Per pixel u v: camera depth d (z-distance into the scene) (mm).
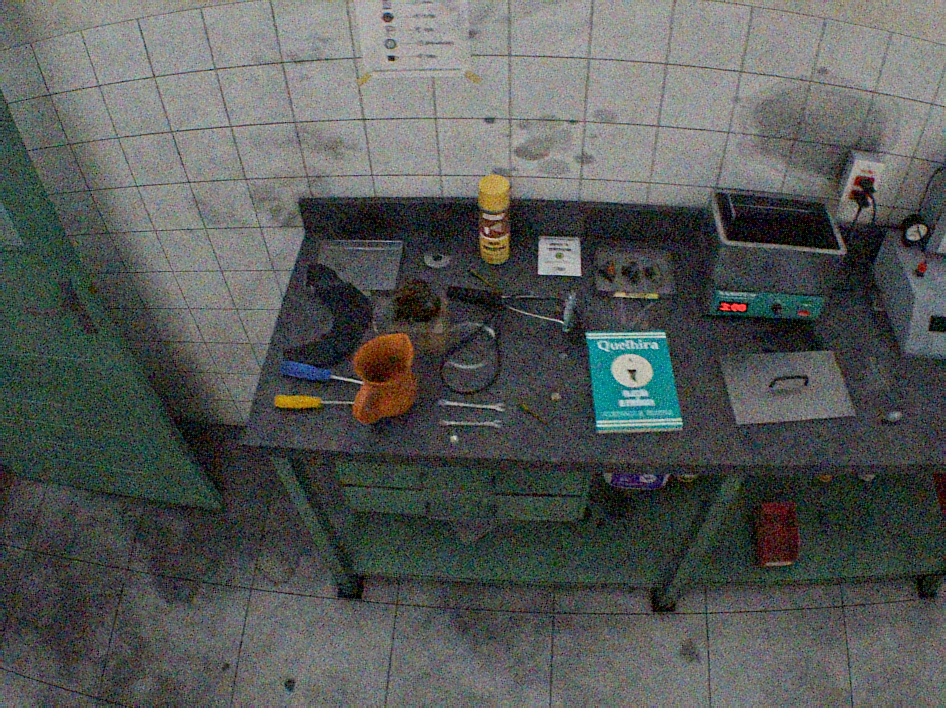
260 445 1333
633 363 1413
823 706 1797
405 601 2059
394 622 2020
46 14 1197
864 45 1191
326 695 1882
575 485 1458
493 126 1449
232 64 1336
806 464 1280
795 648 1916
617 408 1351
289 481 1520
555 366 1430
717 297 1434
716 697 1848
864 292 1541
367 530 2016
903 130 1332
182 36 1275
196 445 2388
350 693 1888
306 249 1647
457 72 1348
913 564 1872
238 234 1723
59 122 1433
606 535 1992
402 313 1390
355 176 1570
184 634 1979
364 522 2031
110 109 1413
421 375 1423
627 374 1397
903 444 1294
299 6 1233
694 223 1588
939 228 1374
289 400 1363
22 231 1270
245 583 2088
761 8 1170
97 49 1283
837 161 1426
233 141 1496
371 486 1522
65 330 1531
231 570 2113
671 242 1636
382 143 1496
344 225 1660
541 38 1277
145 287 1892
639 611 2022
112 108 1411
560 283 1562
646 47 1272
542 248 1614
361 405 1254
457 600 2060
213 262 1805
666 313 1507
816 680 1849
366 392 1258
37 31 1228
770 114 1357
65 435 1963
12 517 2198
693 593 2046
